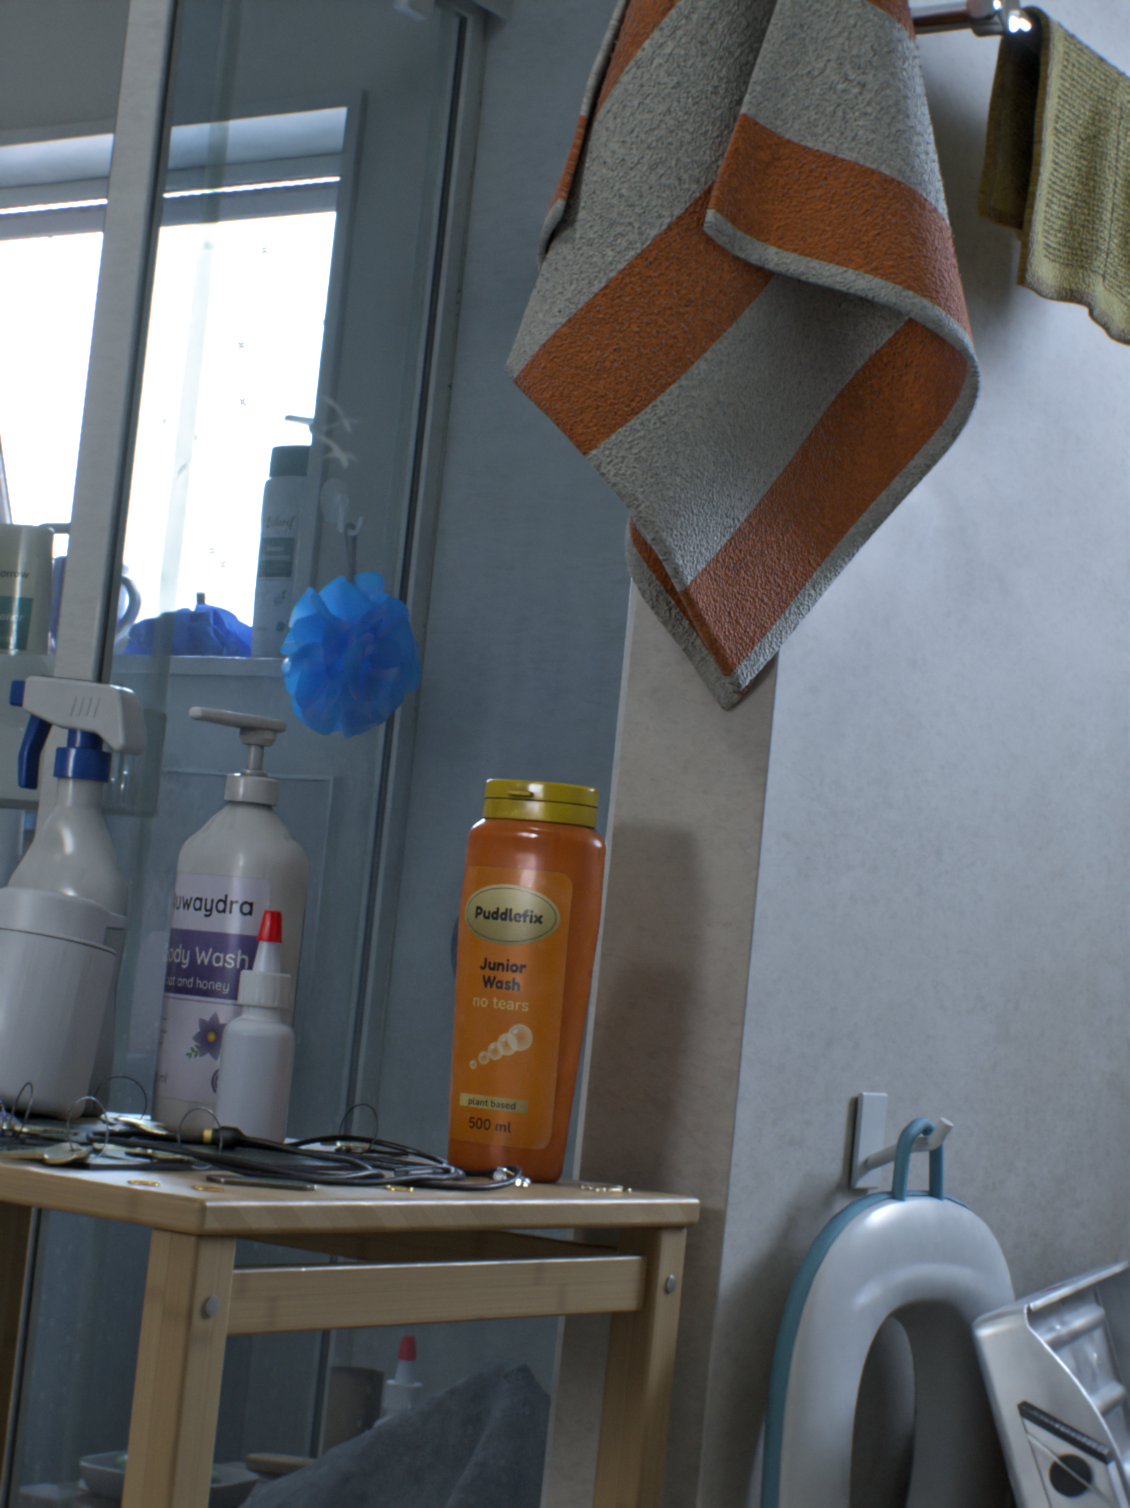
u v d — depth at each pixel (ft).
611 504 9.650
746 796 5.399
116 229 6.739
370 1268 4.528
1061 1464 5.214
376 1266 4.542
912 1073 5.884
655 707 5.536
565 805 5.218
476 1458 6.387
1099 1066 6.613
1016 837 6.229
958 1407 5.799
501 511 9.902
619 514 9.627
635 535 5.500
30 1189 4.335
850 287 5.203
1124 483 6.611
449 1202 4.625
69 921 5.496
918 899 5.879
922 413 5.459
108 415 6.681
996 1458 5.841
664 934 5.463
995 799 6.142
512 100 10.091
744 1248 5.375
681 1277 5.227
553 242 5.302
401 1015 9.881
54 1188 4.308
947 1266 5.665
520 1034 5.185
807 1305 5.294
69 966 5.458
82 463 6.709
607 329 5.191
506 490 9.901
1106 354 6.509
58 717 5.941
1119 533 6.599
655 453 5.170
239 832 5.584
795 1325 5.275
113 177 6.765
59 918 5.488
